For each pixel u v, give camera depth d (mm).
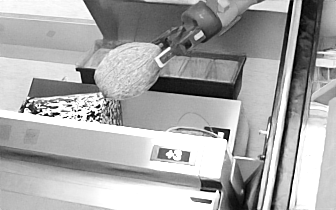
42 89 2118
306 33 1610
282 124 1476
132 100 2036
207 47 2333
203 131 1345
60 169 1387
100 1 2218
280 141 1462
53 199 1296
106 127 1328
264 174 1483
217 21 1494
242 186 1453
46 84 2122
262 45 2239
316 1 1642
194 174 1247
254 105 2253
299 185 1907
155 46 1461
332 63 1660
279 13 1983
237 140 1955
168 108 2000
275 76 2282
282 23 2094
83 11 2561
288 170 1475
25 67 2508
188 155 1263
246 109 2253
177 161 1263
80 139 1326
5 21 2485
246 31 2184
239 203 1453
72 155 1315
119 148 1301
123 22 2307
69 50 2373
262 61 2317
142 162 1278
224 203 1320
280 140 1463
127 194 1269
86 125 1339
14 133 1363
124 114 2021
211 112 1965
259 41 2221
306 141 1589
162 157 1272
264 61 2315
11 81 2494
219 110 1963
